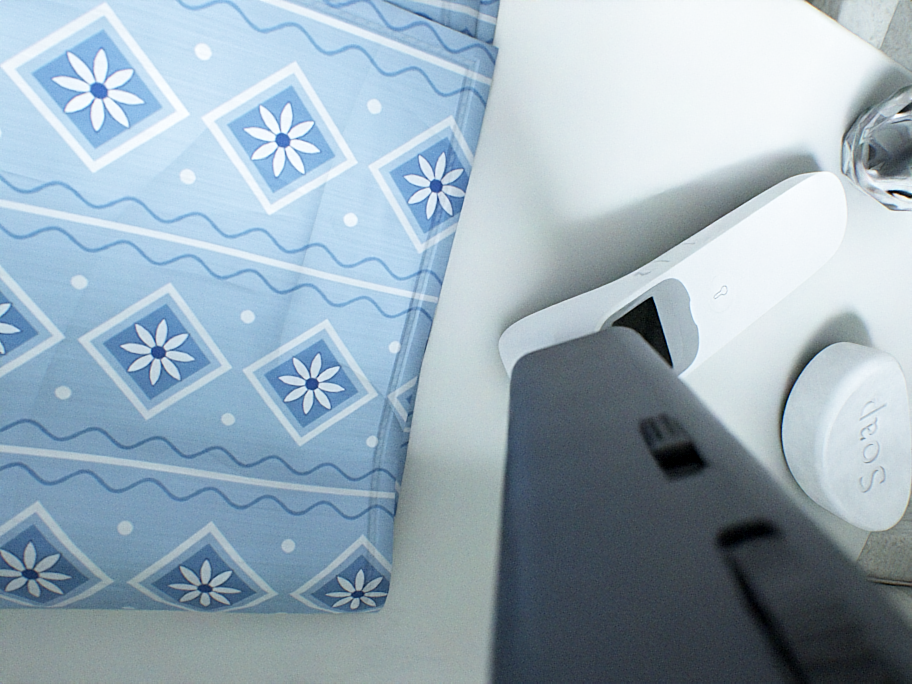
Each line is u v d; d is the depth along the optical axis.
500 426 0.220
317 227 0.170
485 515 0.229
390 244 0.177
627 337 0.110
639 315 0.175
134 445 0.170
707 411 0.070
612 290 0.178
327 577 0.181
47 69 0.141
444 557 0.229
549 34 0.185
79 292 0.159
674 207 0.216
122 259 0.160
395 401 0.192
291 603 0.182
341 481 0.190
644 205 0.212
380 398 0.190
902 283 0.263
